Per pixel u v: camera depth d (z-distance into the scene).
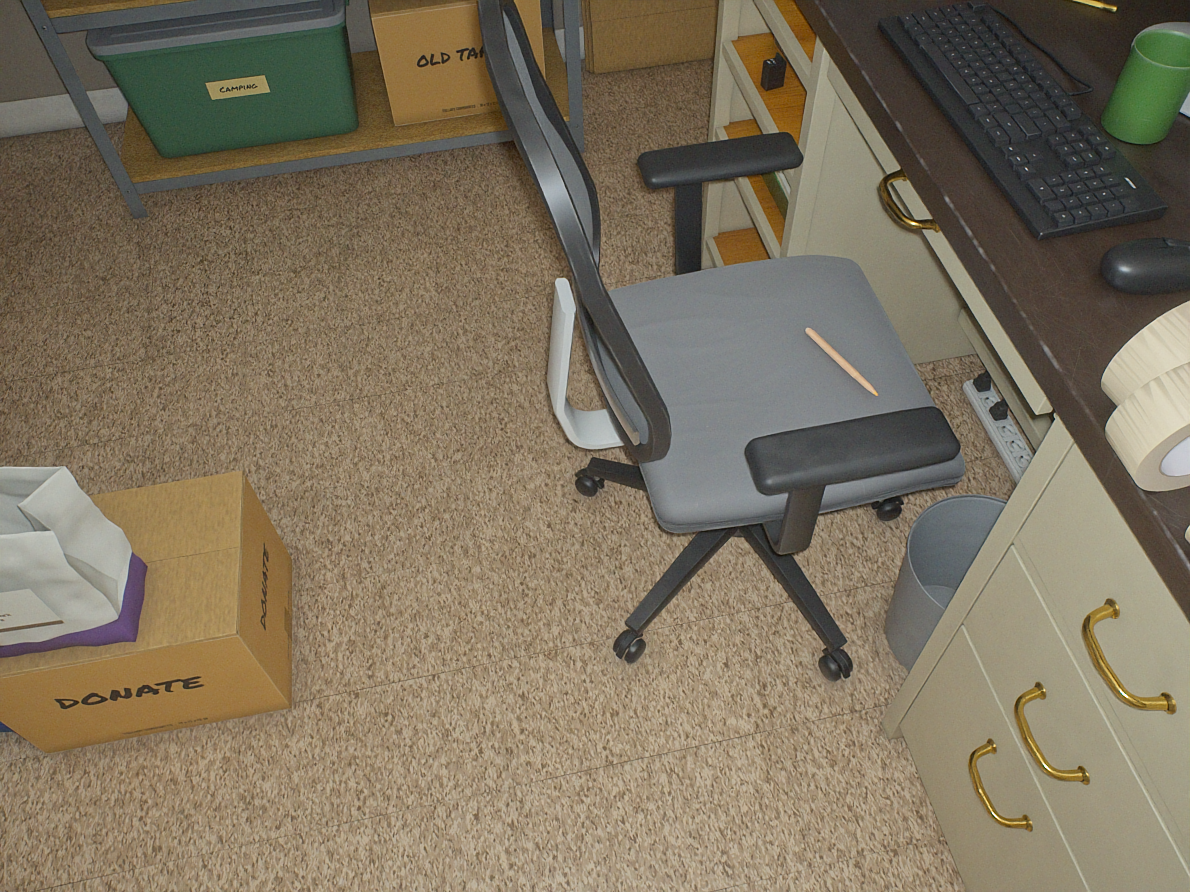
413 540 1.919
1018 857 1.256
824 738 1.665
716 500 1.343
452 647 1.779
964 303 1.950
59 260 2.432
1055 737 1.110
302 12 2.265
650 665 1.751
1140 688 0.937
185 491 1.631
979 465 2.002
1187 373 0.767
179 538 1.576
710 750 1.656
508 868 1.548
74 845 1.581
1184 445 0.838
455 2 2.323
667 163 1.495
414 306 2.311
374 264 2.401
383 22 2.319
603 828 1.582
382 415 2.112
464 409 2.117
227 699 1.641
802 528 1.298
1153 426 0.772
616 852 1.559
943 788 1.460
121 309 2.323
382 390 2.155
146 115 2.359
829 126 1.521
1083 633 0.941
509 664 1.757
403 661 1.764
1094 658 0.924
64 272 2.405
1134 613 0.925
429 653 1.773
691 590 1.841
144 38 2.201
